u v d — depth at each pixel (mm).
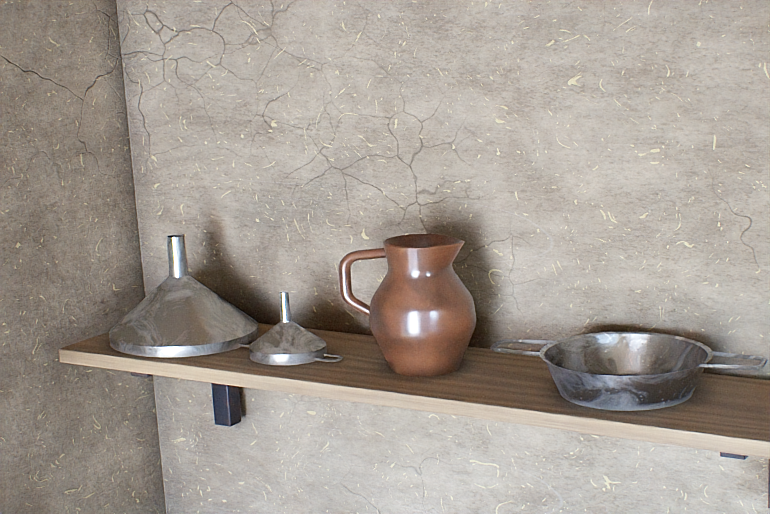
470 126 2192
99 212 2453
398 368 2131
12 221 2295
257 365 2203
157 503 2648
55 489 2431
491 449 2320
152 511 2639
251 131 2374
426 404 2035
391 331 2093
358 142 2288
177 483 2641
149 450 2616
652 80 2047
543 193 2166
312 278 2393
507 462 2313
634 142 2082
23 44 2276
